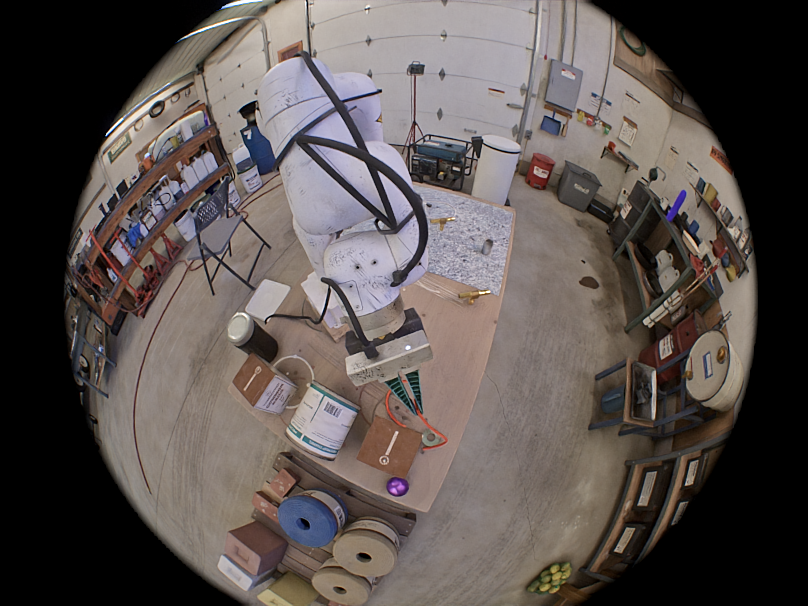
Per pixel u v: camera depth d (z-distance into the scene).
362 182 0.180
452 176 2.114
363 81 0.199
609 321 1.359
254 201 2.273
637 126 1.093
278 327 0.538
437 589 0.456
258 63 1.850
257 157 2.470
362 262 0.231
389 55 1.752
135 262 1.143
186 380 1.061
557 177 2.362
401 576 0.530
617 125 1.297
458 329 0.541
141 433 0.653
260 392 0.343
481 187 1.830
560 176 2.326
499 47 1.256
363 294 0.242
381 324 0.258
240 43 1.267
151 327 1.264
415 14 1.102
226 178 1.091
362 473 0.362
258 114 0.166
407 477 0.360
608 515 0.543
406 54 1.697
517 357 1.246
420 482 0.354
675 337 0.767
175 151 1.148
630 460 0.707
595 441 0.897
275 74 0.098
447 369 0.488
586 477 0.775
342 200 0.184
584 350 1.244
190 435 0.842
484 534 0.684
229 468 0.796
